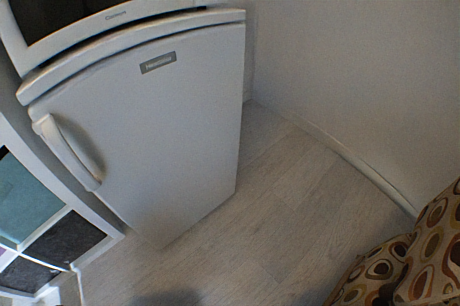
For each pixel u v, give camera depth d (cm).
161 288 75.4
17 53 13.6
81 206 58.9
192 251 85.3
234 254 83.6
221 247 85.9
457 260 12.3
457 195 19.3
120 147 36.4
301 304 67.4
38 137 43.1
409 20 31.8
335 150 115.1
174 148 48.1
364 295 35.5
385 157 84.5
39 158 38.3
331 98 96.8
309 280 73.3
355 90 80.3
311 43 83.4
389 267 36.4
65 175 54.3
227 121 55.7
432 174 58.7
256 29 103.9
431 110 46.6
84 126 27.8
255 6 89.2
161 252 85.3
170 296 73.3
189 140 50.1
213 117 50.4
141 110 34.4
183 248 86.3
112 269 79.9
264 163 112.9
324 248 81.1
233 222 92.8
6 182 33.5
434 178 58.1
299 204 96.0
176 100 38.6
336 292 52.4
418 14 25.9
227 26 32.9
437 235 21.6
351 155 105.6
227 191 90.8
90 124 28.5
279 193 100.6
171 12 34.5
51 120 21.3
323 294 68.4
